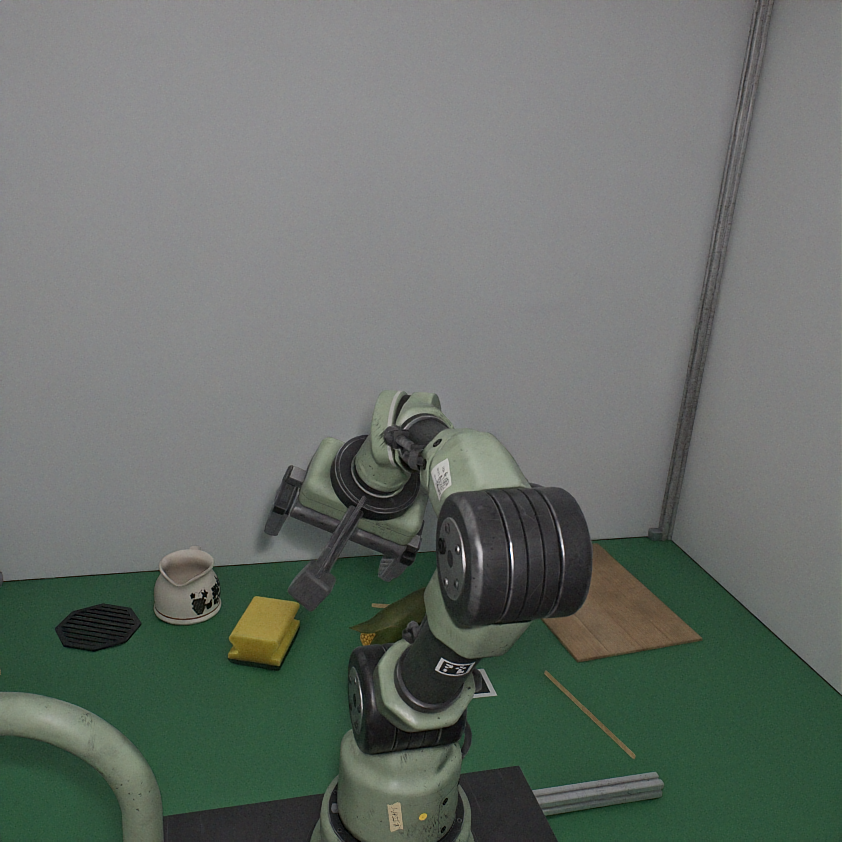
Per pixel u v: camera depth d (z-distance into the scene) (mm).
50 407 1227
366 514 650
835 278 1173
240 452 1325
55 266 1165
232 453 1322
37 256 1154
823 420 1201
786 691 1180
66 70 1089
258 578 1356
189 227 1192
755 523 1348
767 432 1316
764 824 953
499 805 916
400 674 571
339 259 1261
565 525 411
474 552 396
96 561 1325
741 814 964
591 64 1259
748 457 1361
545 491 428
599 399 1459
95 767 553
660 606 1355
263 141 1178
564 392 1436
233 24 1120
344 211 1239
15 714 535
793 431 1260
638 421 1494
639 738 1070
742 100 1322
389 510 651
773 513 1307
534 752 1034
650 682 1178
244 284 1238
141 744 1000
